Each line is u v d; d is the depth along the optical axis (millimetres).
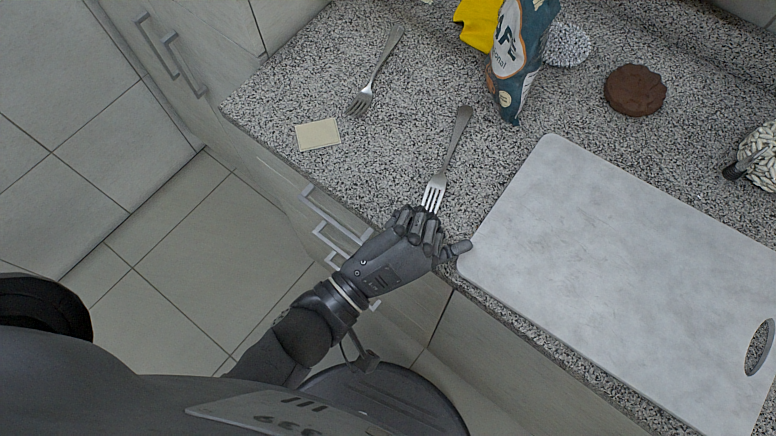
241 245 1594
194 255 1584
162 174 1645
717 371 575
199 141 1696
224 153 1514
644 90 712
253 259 1576
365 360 611
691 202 668
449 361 1246
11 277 191
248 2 679
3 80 1072
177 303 1525
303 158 703
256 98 743
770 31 690
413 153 704
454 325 906
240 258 1578
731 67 738
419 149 706
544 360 706
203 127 1421
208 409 186
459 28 789
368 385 1172
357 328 1487
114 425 143
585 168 678
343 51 775
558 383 749
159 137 1534
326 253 1217
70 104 1228
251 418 186
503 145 706
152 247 1596
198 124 1435
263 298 1527
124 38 1220
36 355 167
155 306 1522
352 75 757
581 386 685
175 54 1035
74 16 1111
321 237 932
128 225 1627
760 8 676
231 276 1555
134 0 937
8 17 1009
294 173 822
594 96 736
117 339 1486
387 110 732
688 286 613
